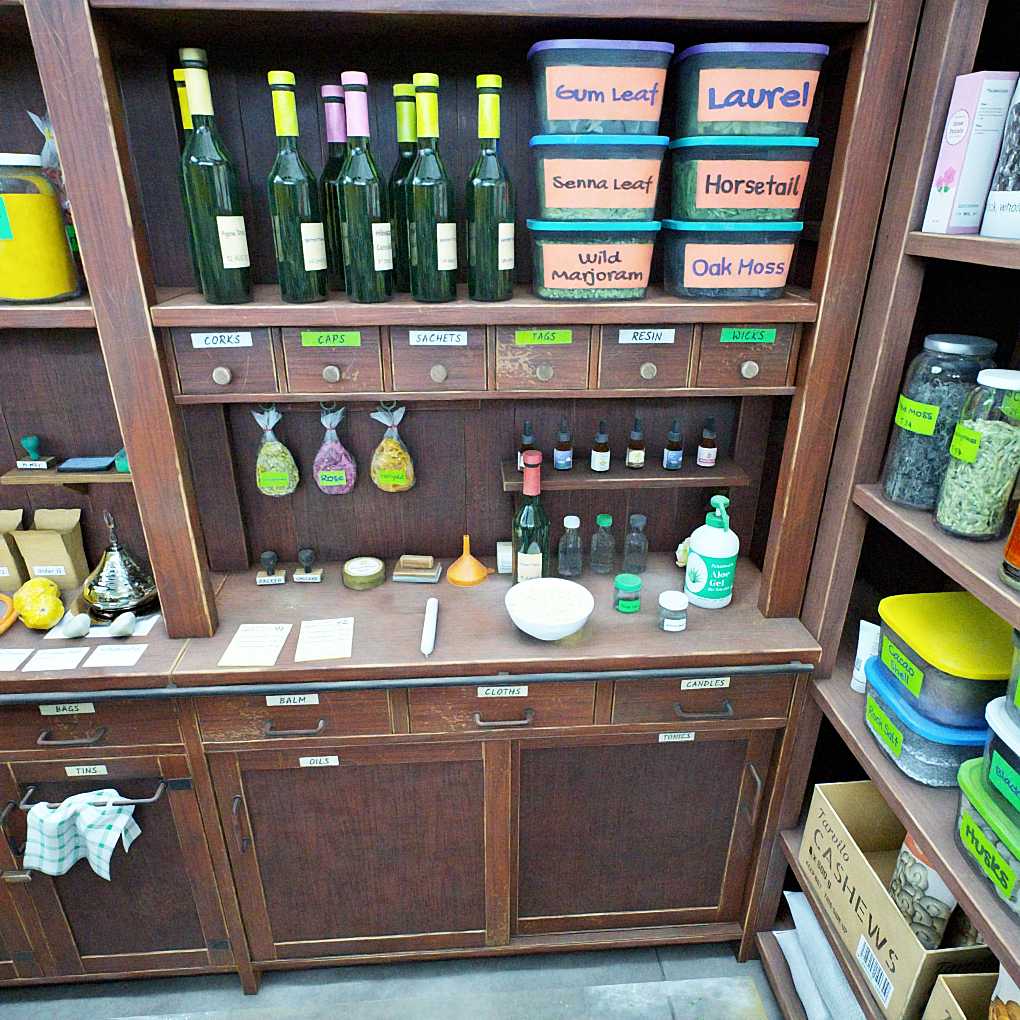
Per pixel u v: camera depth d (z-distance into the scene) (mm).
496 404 1443
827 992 1352
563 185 1053
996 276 1249
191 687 1179
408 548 1563
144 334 1069
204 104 990
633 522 1478
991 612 1129
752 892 1561
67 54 921
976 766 980
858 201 1060
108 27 957
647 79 1007
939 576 1418
